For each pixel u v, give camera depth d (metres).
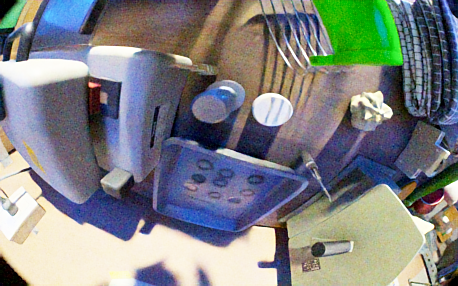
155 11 0.084
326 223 0.153
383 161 0.159
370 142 0.145
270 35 0.099
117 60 0.056
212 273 0.145
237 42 0.104
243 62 0.114
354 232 0.106
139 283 0.084
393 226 0.070
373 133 0.138
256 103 0.119
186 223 0.231
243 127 0.147
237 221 0.237
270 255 0.203
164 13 0.086
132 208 0.214
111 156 0.093
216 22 0.094
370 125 0.109
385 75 0.101
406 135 0.134
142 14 0.084
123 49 0.055
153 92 0.076
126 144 0.085
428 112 0.074
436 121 0.065
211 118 0.075
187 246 0.185
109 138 0.084
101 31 0.089
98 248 0.109
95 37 0.092
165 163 0.152
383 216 0.088
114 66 0.058
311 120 0.138
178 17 0.090
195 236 0.210
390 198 0.093
